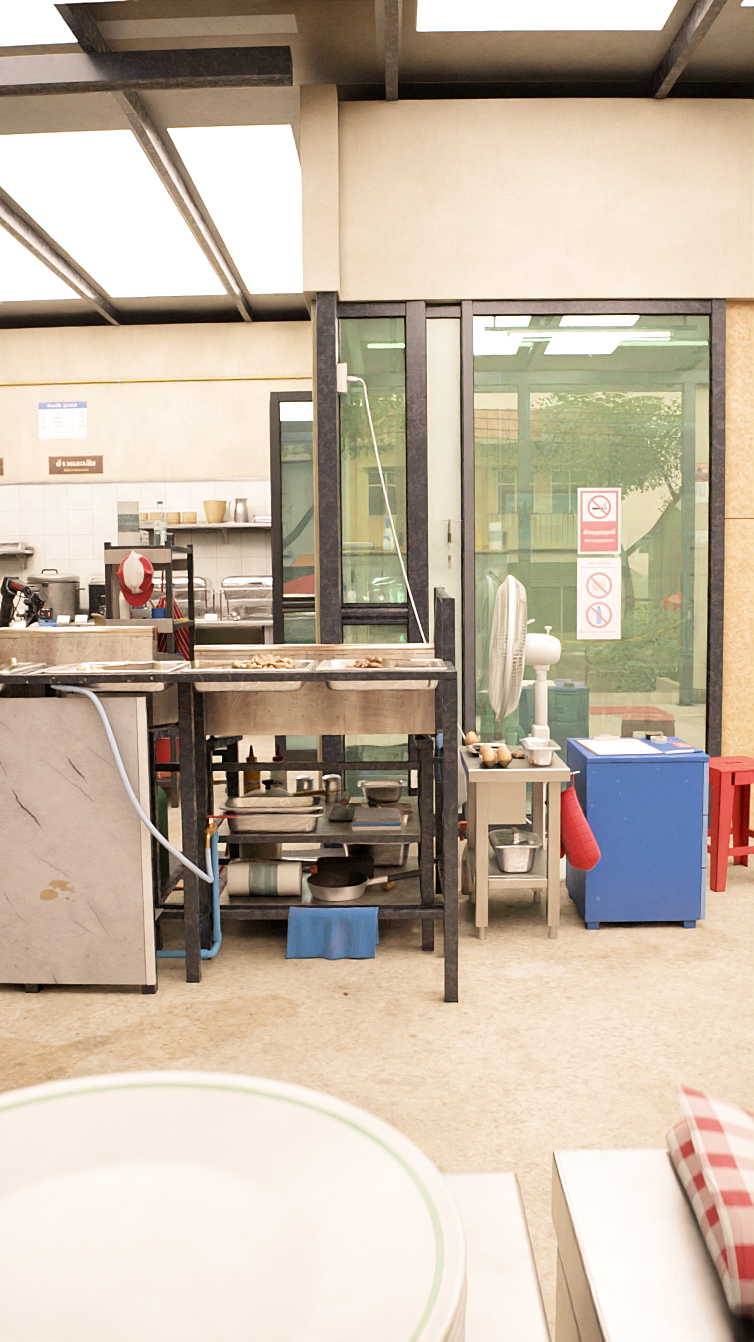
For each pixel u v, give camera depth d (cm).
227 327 824.3
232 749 375.3
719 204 437.6
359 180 439.8
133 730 284.7
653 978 299.5
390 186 439.7
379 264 442.5
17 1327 30.5
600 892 340.3
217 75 382.4
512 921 352.3
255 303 804.1
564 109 435.6
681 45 389.0
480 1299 42.7
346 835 323.1
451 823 280.8
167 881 351.5
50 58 383.0
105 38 393.7
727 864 381.1
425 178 439.1
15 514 838.8
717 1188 44.5
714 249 439.2
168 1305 31.6
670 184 437.3
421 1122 221.2
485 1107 227.2
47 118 469.0
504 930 343.3
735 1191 44.0
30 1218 36.1
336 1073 244.1
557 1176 52.4
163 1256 34.0
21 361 829.5
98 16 375.7
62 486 836.3
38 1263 33.6
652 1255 45.3
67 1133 40.7
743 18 380.7
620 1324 40.9
